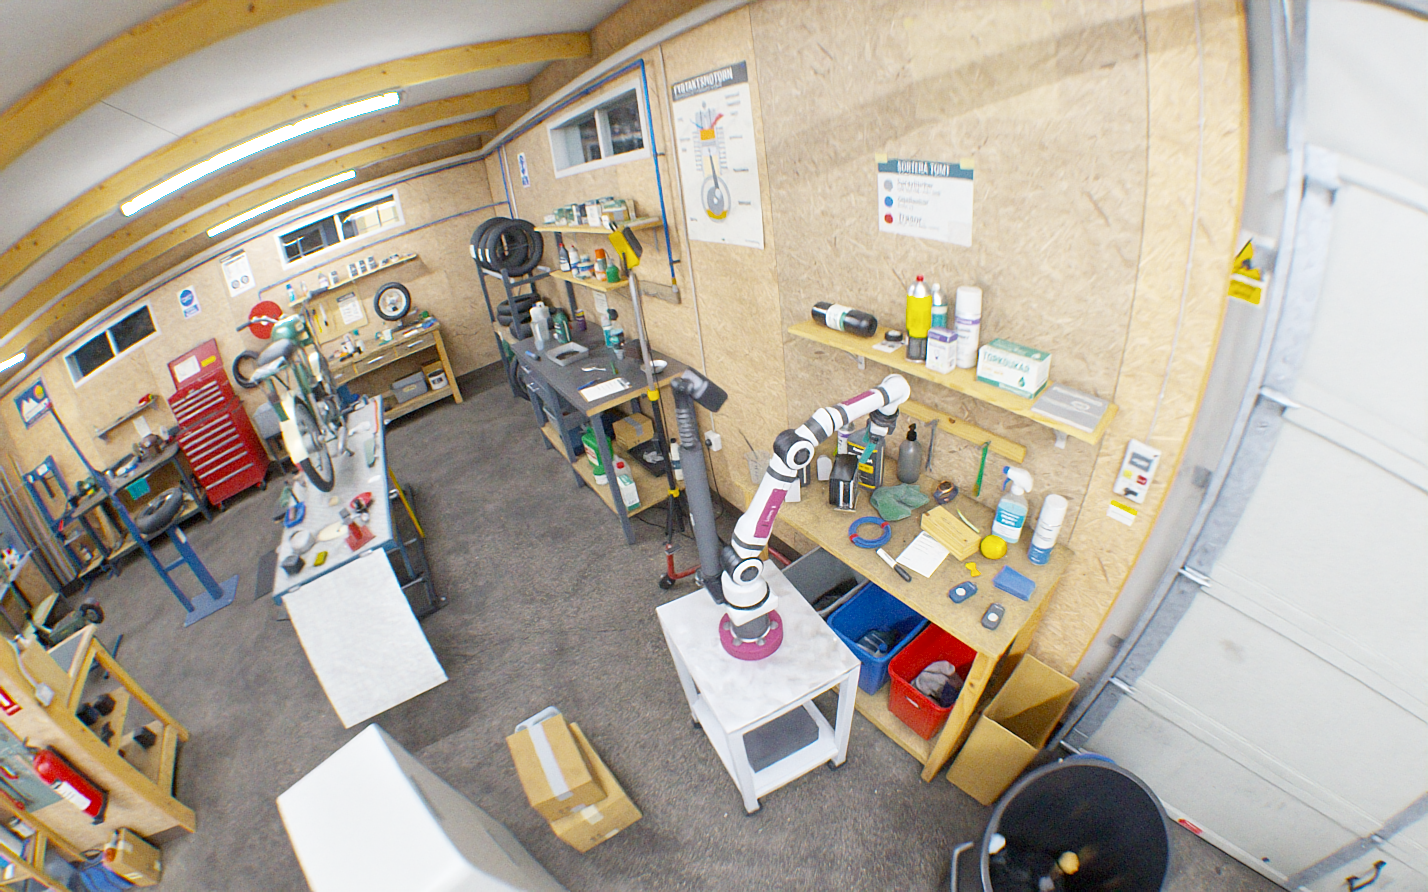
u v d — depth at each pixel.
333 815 0.727
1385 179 0.275
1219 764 0.864
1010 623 1.053
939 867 1.193
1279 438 0.645
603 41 1.980
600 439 2.440
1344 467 0.515
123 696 1.126
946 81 0.959
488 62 1.834
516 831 1.426
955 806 1.372
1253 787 0.746
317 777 0.804
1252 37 0.385
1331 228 0.419
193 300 3.067
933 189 1.147
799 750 1.487
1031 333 1.100
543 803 1.210
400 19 1.186
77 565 2.354
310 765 1.542
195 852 0.941
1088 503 1.122
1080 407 0.965
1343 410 0.494
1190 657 0.941
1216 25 0.417
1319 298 0.490
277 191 2.834
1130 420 0.952
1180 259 0.720
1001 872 0.911
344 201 3.766
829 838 1.363
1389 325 0.366
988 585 1.166
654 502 2.797
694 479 1.100
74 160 0.564
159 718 1.321
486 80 2.507
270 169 2.070
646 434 3.284
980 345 1.241
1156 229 0.738
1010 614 1.075
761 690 1.170
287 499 2.767
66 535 2.361
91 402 2.447
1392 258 0.321
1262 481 0.700
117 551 2.648
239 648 2.108
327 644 1.624
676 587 2.496
